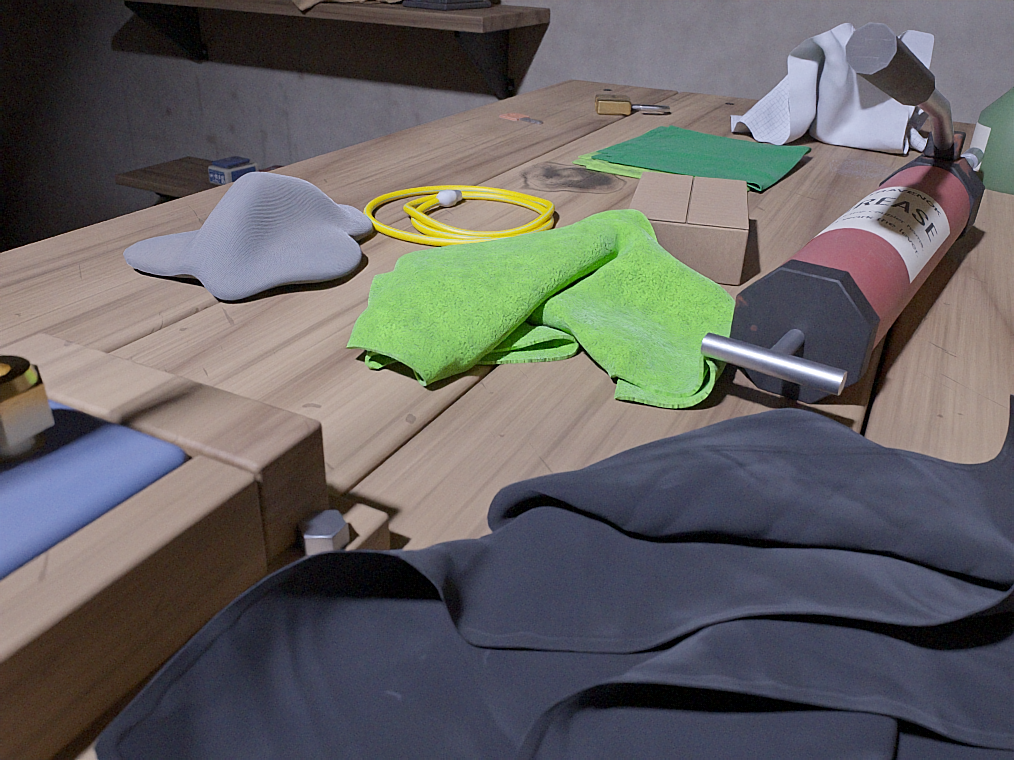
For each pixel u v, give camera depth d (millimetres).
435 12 1580
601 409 357
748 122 847
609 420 349
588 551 262
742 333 373
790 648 216
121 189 2596
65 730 182
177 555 200
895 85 354
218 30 2189
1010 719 217
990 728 213
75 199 2711
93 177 2631
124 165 2547
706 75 1690
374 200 597
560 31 1786
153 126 2428
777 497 262
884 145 807
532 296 396
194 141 2381
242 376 372
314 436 242
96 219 2705
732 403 366
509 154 762
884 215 427
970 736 209
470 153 760
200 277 445
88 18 2373
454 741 205
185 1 1821
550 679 222
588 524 270
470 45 1700
